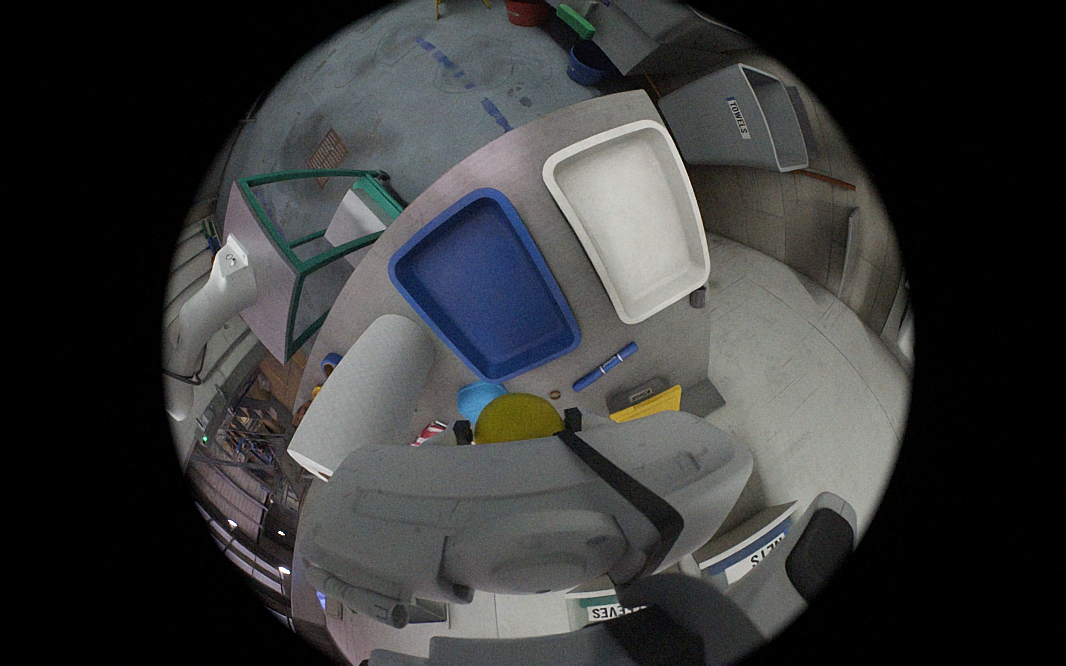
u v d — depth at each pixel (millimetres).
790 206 255
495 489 67
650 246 237
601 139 134
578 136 154
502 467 80
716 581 120
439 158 682
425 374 279
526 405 139
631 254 244
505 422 131
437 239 212
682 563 199
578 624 173
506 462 84
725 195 555
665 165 159
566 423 151
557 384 384
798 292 341
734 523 193
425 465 79
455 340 275
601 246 237
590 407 440
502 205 175
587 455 77
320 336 267
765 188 320
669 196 192
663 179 178
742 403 344
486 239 222
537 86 477
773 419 264
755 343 397
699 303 272
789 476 164
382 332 231
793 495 131
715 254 707
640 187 189
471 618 230
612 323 312
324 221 699
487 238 221
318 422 114
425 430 432
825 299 240
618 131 127
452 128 589
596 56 287
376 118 424
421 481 68
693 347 363
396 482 65
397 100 390
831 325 205
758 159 177
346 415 137
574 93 506
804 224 233
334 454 107
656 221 216
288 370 1331
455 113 536
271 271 179
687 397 438
